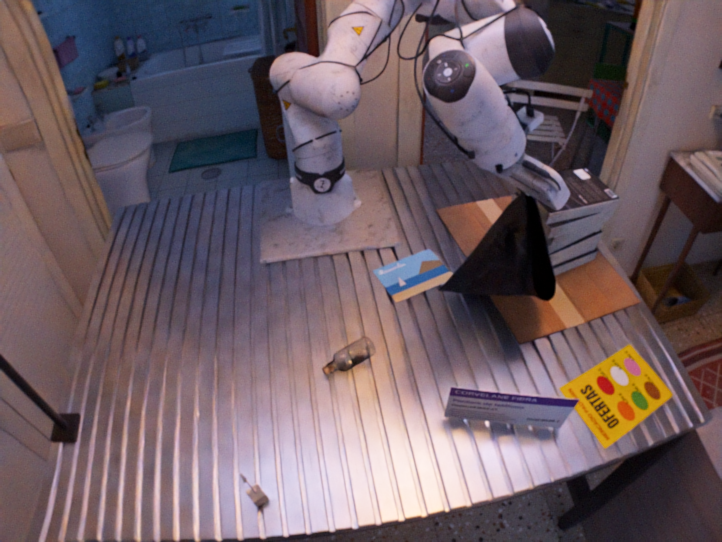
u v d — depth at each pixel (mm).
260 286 986
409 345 871
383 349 880
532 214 794
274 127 2769
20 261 1182
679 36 1186
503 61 539
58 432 699
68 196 1246
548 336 879
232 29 3350
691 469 791
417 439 731
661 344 842
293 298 961
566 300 935
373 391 814
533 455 698
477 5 661
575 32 3238
